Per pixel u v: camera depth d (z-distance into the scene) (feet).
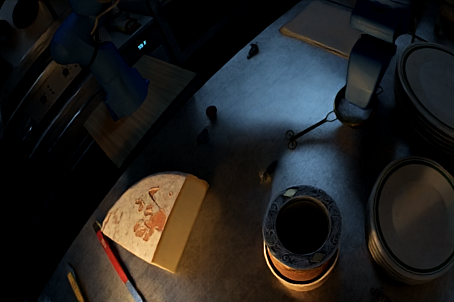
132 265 1.431
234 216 1.423
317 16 2.056
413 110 1.247
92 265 1.496
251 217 1.397
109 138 2.581
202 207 1.495
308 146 1.505
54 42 1.570
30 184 4.535
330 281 1.149
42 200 5.005
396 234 1.015
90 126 2.815
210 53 7.106
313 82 1.719
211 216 1.456
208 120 1.785
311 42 1.917
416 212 1.028
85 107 4.776
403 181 1.107
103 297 1.372
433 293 0.958
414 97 1.242
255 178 1.496
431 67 1.346
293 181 1.430
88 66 2.026
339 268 1.165
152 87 2.765
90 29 1.823
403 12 0.841
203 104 1.871
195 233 1.432
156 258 1.174
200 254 1.369
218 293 1.252
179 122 1.851
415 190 1.074
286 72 1.821
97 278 1.443
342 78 1.679
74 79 4.796
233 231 1.385
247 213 1.413
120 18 5.518
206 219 1.455
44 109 4.049
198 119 1.814
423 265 0.903
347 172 1.373
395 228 1.029
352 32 1.862
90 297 1.390
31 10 3.916
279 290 1.191
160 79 2.793
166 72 2.826
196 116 1.833
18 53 4.285
